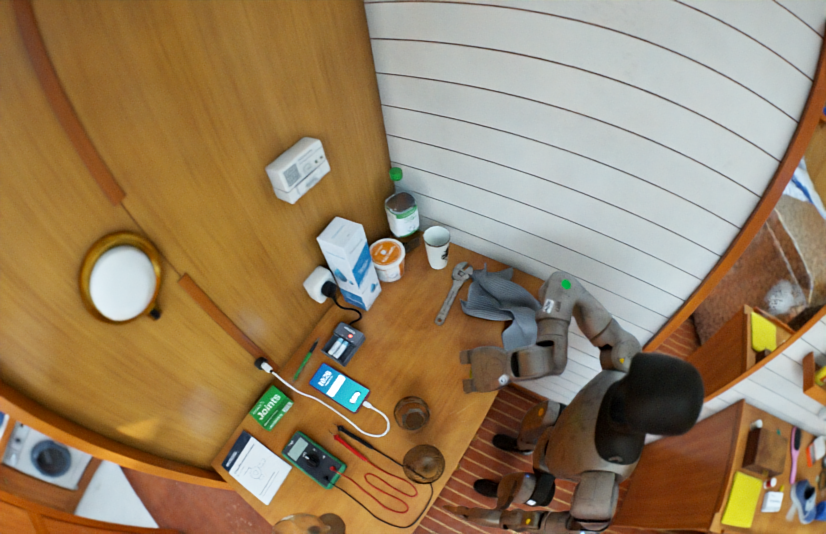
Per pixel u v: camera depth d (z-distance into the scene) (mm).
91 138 274
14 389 215
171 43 312
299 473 673
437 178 870
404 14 552
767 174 340
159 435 519
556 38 446
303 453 675
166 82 338
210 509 1295
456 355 823
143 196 382
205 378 608
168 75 335
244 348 689
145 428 483
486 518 666
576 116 537
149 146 360
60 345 302
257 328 709
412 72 658
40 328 266
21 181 197
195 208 474
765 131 299
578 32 415
